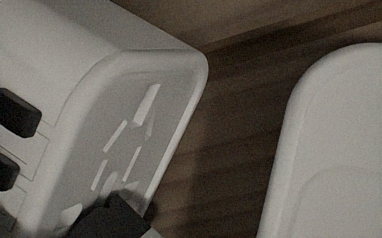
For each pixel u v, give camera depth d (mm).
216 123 149
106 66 106
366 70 85
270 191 91
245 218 149
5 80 108
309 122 89
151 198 155
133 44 118
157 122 137
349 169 87
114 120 118
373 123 86
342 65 85
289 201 91
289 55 141
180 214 155
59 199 116
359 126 86
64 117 104
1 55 109
